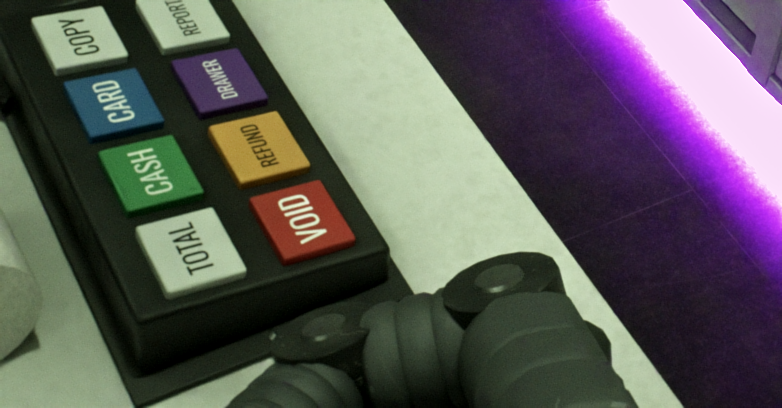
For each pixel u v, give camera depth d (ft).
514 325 0.511
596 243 5.624
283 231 1.846
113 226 1.806
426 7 6.497
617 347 1.920
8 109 2.045
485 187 2.095
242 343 1.830
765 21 5.828
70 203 1.883
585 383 0.467
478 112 6.058
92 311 1.837
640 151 6.022
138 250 1.787
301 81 2.201
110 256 1.771
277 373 0.528
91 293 1.854
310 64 2.230
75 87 1.954
